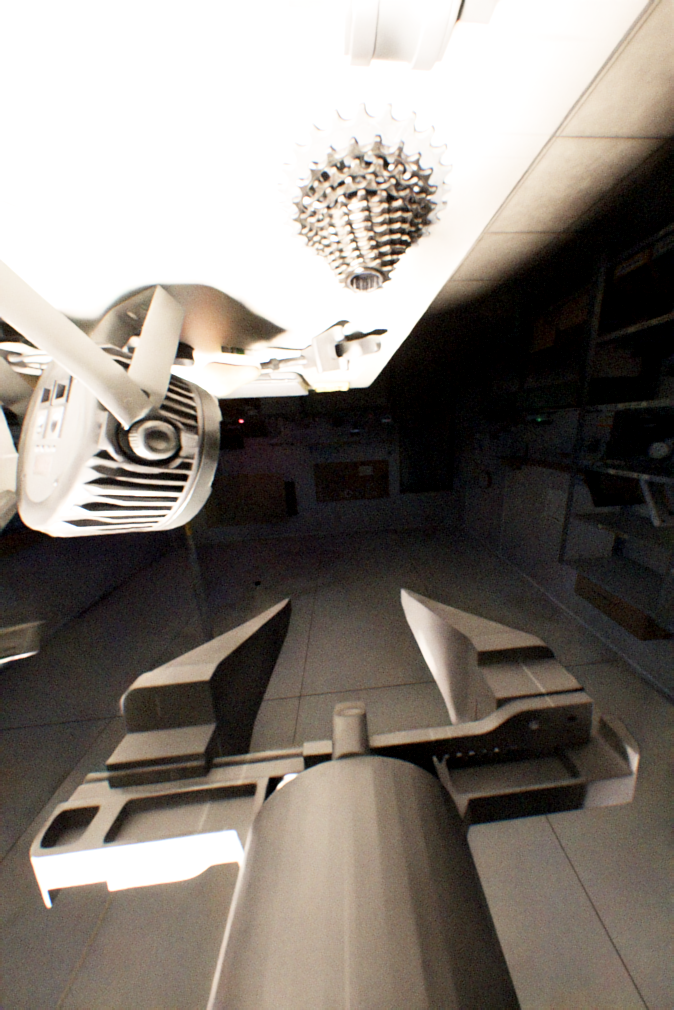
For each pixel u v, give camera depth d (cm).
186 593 273.9
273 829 5.2
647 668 160.9
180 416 22.9
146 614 244.8
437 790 5.9
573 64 10.2
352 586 271.7
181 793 7.1
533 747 7.4
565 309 161.0
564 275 156.7
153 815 7.0
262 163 13.3
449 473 401.1
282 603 14.7
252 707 10.4
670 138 80.5
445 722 145.2
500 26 9.1
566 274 155.7
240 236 18.3
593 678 165.2
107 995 78.6
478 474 339.7
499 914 88.3
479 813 6.8
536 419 212.5
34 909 93.6
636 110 72.5
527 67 10.2
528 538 259.2
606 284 140.4
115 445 18.1
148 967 82.4
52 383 21.4
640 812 109.2
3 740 147.2
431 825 5.1
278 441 364.8
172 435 20.6
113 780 7.2
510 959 80.9
